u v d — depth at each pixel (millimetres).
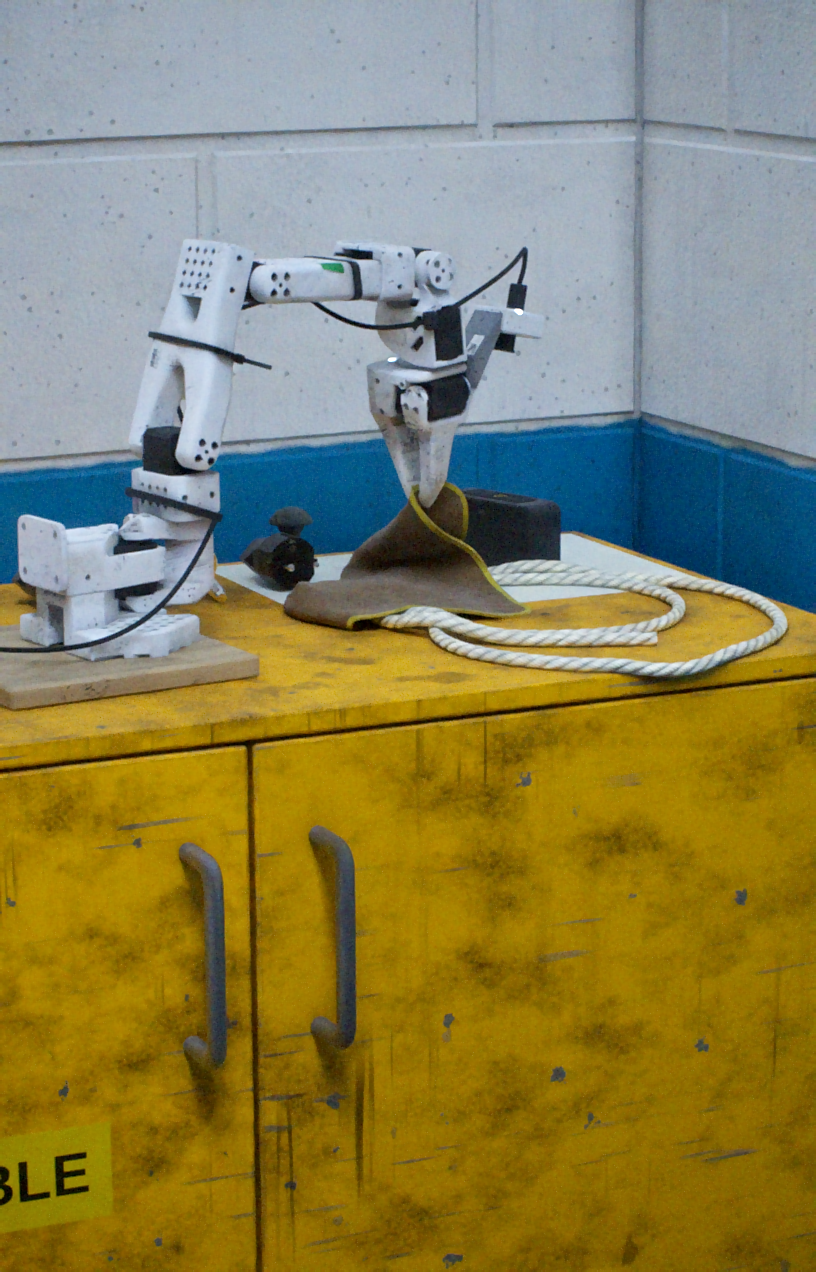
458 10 2409
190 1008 1948
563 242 2483
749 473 2398
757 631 2144
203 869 1892
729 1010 2113
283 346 2403
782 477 2356
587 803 2037
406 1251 2046
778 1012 2130
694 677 2052
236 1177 1984
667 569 2347
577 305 2499
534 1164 2073
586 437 2525
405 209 2422
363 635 2139
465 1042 2034
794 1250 2175
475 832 2007
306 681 2011
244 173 2362
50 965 1904
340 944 1933
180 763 1914
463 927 2017
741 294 2382
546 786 2022
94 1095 1932
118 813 1903
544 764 2018
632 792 2049
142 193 2333
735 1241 2153
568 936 2050
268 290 2052
